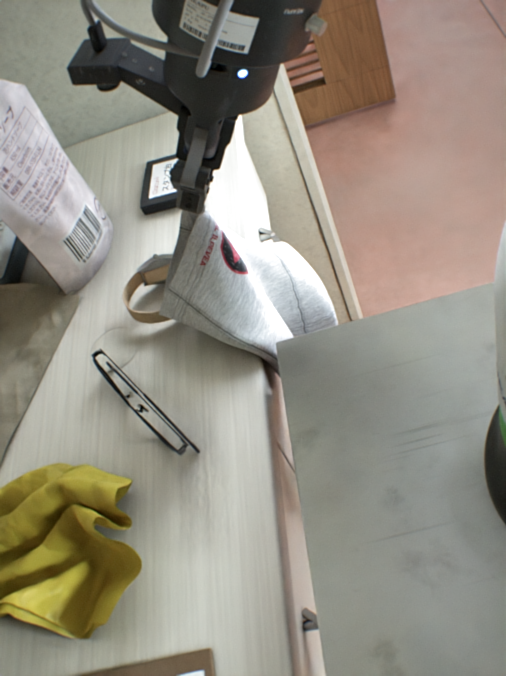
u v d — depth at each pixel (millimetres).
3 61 812
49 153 652
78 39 800
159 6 380
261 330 577
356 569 432
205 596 479
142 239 721
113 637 480
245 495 516
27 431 617
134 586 499
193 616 473
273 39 374
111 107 883
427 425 475
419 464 460
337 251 1127
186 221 582
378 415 491
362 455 477
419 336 519
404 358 512
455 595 404
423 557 423
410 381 499
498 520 422
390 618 408
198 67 327
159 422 579
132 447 572
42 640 494
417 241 1727
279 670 434
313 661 547
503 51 2070
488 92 1976
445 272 1645
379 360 517
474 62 2077
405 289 1653
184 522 518
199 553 500
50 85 847
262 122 922
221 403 571
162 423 577
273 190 1020
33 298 713
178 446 559
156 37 809
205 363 600
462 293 529
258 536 494
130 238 728
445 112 1978
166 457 557
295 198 1035
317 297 694
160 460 557
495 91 1969
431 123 1968
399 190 1849
